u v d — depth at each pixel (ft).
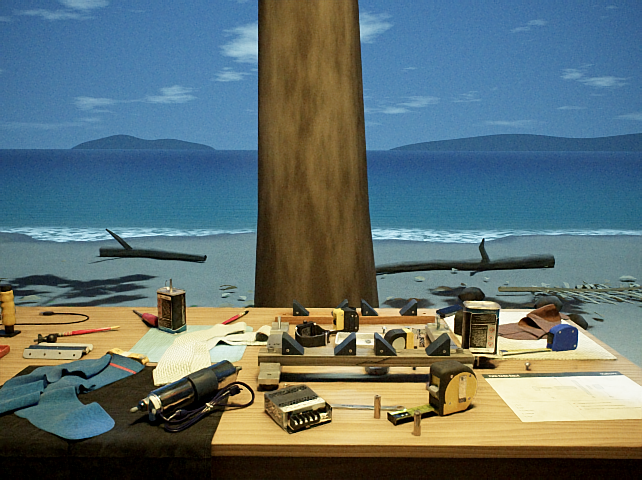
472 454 2.951
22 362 4.040
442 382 3.210
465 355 3.686
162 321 4.673
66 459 2.946
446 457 2.959
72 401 3.391
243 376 3.808
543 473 3.140
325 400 3.449
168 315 4.616
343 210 7.234
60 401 3.384
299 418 3.100
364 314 4.956
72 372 3.815
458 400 3.275
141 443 2.943
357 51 7.278
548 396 3.514
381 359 3.668
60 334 4.586
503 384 3.692
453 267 22.883
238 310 5.368
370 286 7.703
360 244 7.469
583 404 3.406
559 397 3.501
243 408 3.338
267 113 7.208
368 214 7.687
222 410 3.305
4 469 2.948
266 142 7.280
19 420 3.173
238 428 3.099
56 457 2.937
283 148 7.077
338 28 6.932
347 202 7.244
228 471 3.147
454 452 2.949
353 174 7.281
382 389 3.611
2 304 4.548
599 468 3.134
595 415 3.265
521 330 4.703
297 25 6.833
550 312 5.025
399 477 3.148
